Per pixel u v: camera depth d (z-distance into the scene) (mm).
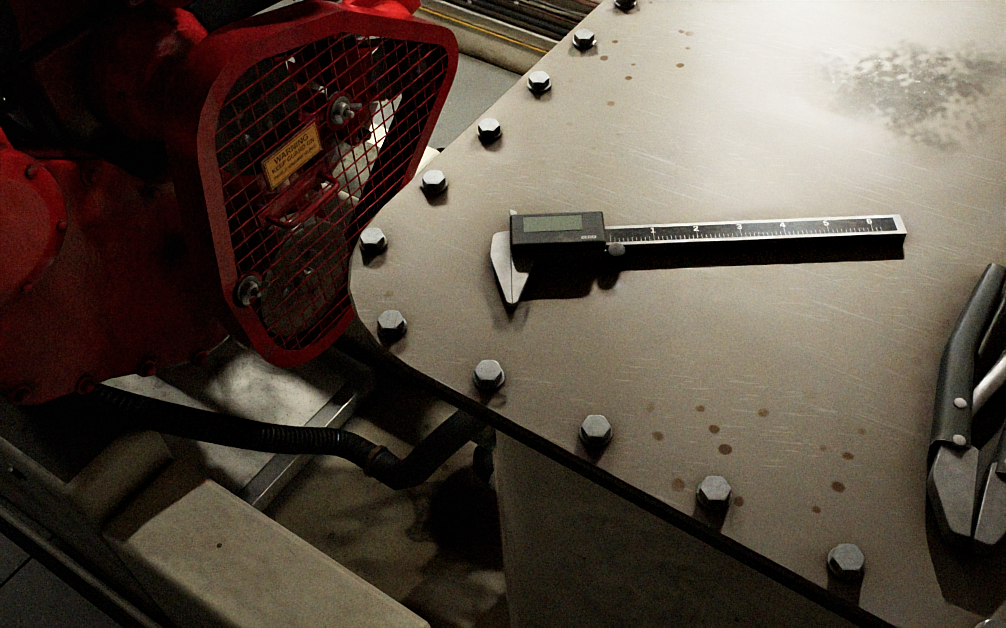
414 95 1246
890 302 523
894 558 427
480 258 554
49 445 1220
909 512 441
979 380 488
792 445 466
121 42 1022
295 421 1779
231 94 994
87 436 1227
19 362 1039
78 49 1025
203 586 1175
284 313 1203
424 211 581
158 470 1293
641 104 643
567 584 761
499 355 508
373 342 518
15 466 1256
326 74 1270
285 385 1832
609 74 665
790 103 639
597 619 775
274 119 1075
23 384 1056
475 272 547
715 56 675
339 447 1416
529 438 482
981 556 426
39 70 996
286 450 1345
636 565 664
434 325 523
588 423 469
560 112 640
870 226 551
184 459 1731
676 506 447
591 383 494
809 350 504
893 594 416
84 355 1115
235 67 961
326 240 1245
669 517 457
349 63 1231
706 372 496
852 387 488
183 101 956
